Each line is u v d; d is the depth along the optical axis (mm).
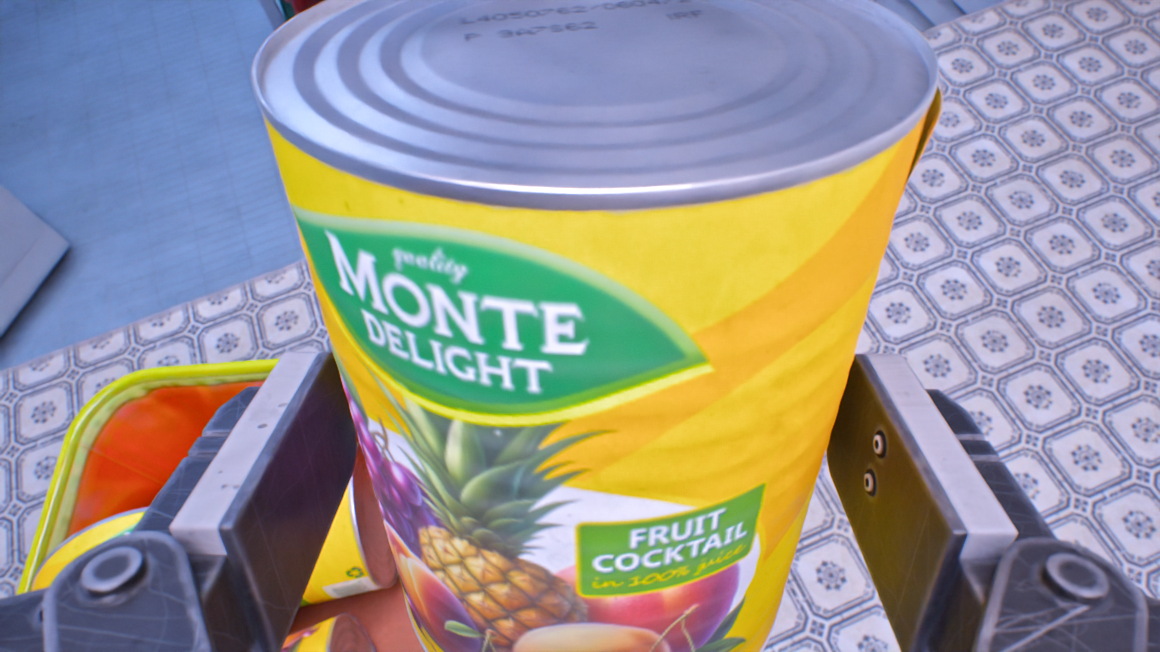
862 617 391
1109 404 435
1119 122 531
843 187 66
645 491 82
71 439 332
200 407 373
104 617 67
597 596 95
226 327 507
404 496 97
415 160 64
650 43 86
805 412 87
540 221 60
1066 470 419
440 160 64
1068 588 68
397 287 70
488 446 80
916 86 77
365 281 73
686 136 68
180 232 1639
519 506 85
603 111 72
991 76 561
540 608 98
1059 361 449
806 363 80
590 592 95
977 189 513
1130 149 519
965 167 523
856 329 88
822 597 397
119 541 75
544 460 79
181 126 1795
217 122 1792
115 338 509
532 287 65
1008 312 467
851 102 74
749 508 92
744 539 96
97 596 69
